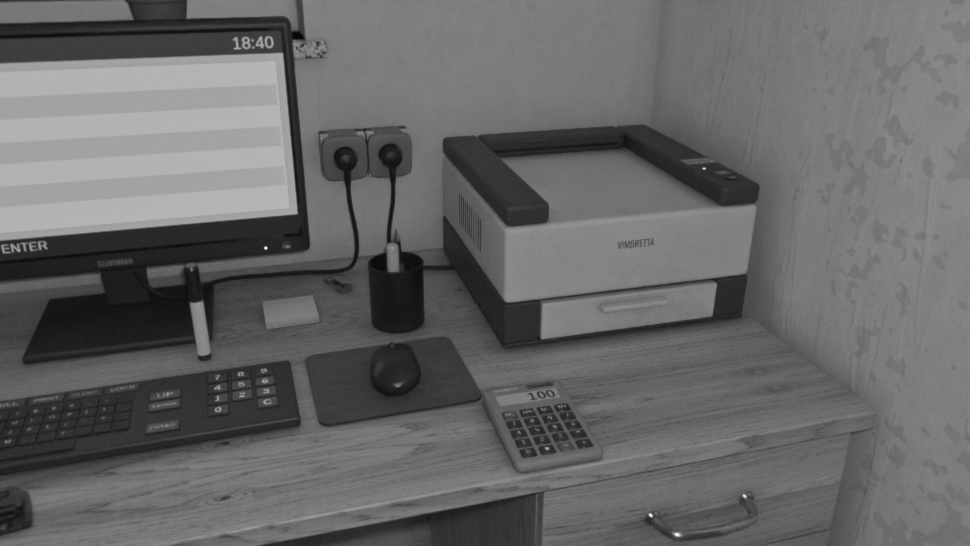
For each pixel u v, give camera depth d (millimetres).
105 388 980
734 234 1129
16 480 843
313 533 802
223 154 1114
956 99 837
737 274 1159
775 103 1123
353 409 961
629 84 1434
